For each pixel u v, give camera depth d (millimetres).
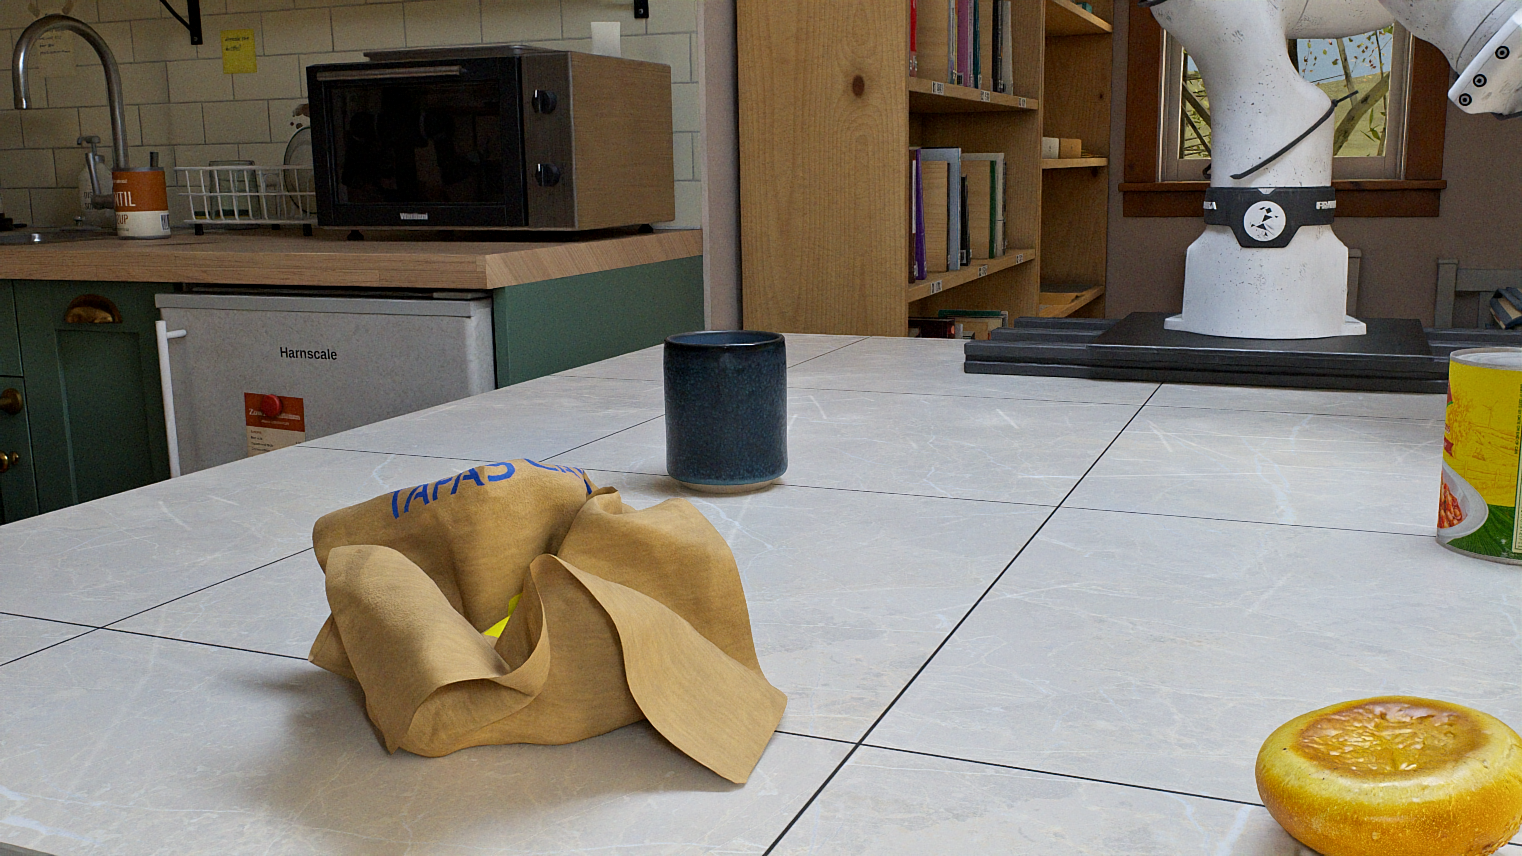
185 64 2503
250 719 532
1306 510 819
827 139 2178
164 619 653
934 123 3188
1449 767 388
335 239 2055
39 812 458
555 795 464
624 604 468
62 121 2635
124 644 620
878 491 883
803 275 2234
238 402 1808
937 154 2547
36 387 1994
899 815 446
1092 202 4161
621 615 460
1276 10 1256
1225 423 1089
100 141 2564
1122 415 1130
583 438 1071
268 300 1758
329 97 1959
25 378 1998
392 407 1718
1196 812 445
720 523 811
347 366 1732
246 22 2437
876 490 886
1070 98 4130
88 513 860
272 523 828
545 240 1933
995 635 613
